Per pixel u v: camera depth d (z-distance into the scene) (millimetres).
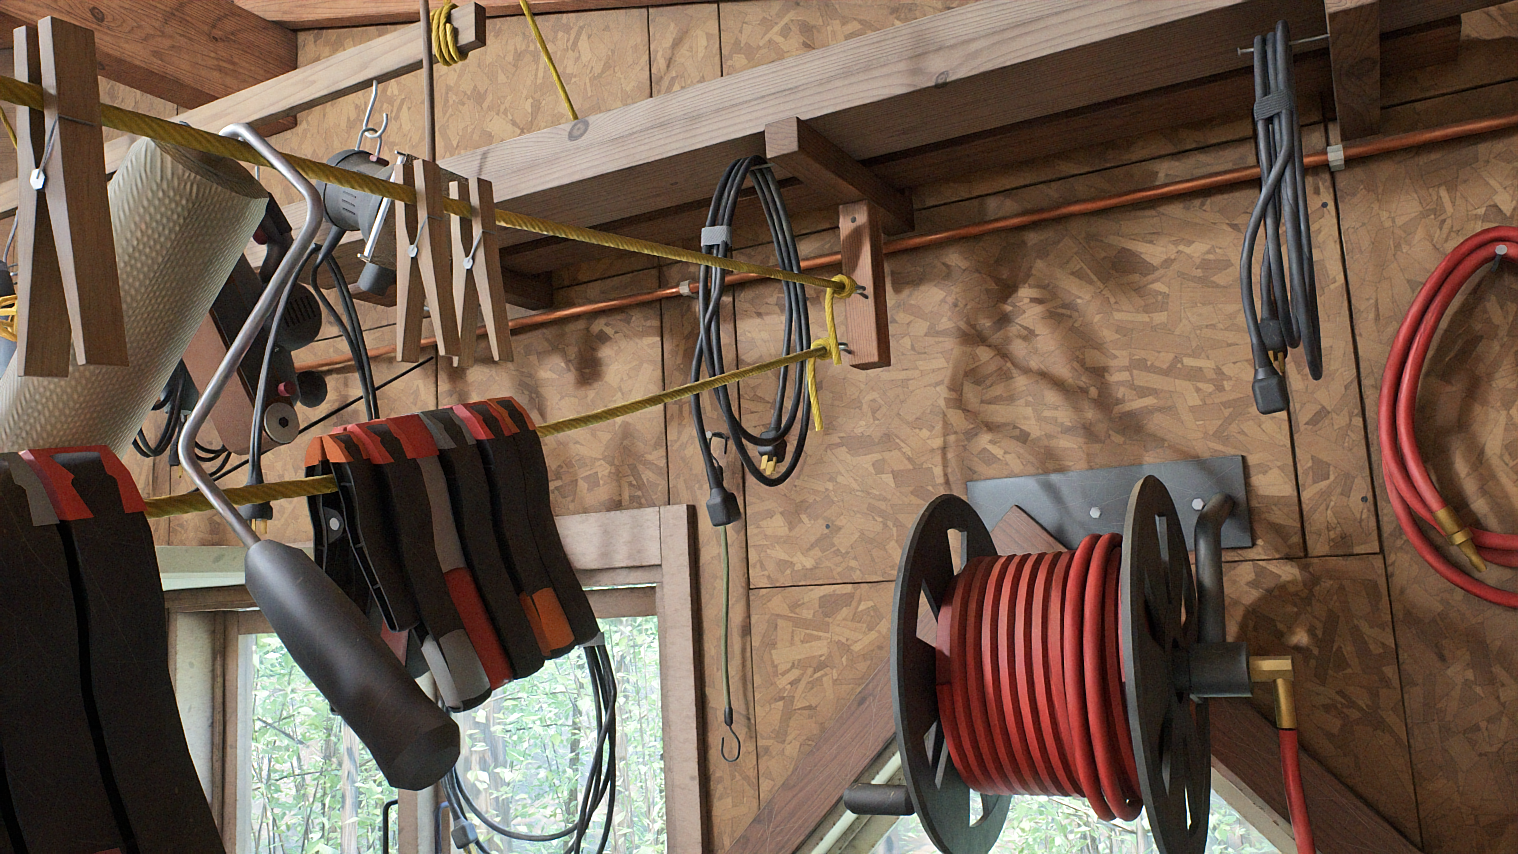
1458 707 1114
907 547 1041
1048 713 983
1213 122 1279
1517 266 1126
